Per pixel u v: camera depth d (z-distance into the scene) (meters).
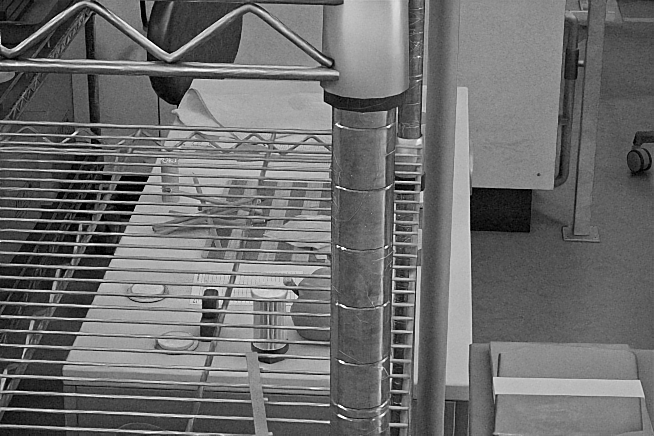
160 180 2.578
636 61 5.516
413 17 1.682
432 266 1.868
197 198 2.383
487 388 1.741
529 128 4.061
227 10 3.611
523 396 1.701
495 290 3.918
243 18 4.000
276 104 2.874
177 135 2.759
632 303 3.860
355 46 0.616
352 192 0.644
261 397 1.236
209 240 2.367
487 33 3.973
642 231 4.239
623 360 1.773
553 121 4.050
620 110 5.074
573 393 1.707
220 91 2.964
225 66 0.626
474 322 3.766
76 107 4.122
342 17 0.614
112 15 0.621
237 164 2.639
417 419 1.961
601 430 1.640
